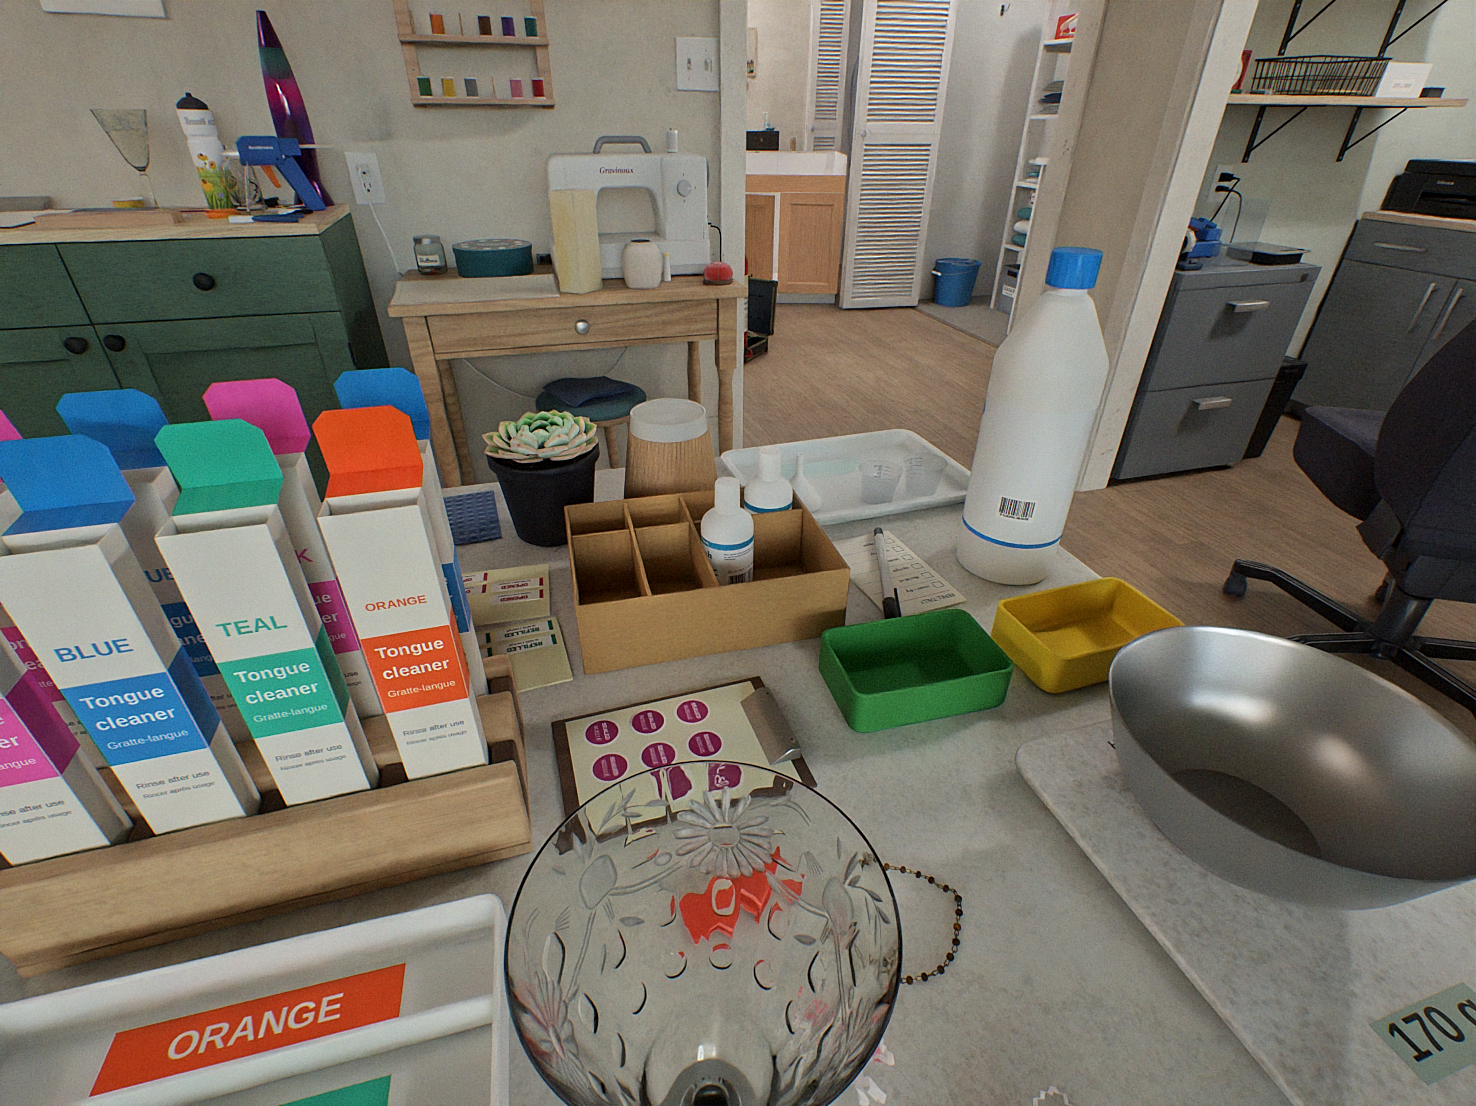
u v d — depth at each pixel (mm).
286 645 306
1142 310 2113
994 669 502
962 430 2890
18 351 1393
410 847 367
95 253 1350
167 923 345
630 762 447
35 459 274
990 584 626
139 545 320
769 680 518
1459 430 1222
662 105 1852
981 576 630
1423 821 349
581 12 1706
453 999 327
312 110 1657
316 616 319
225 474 297
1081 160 2211
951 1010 328
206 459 290
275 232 1413
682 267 1782
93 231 1333
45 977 337
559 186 1651
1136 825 393
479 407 2111
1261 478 2524
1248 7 1743
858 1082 295
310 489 338
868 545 678
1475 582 1448
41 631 273
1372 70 2125
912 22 3871
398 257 1856
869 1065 309
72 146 1571
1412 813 356
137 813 350
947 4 3866
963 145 4489
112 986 309
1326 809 387
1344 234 2702
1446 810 341
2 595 263
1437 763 353
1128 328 2132
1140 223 2022
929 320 4439
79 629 277
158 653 292
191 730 313
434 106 1717
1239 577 1882
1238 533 2189
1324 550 2106
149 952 348
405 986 331
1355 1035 304
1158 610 538
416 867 376
